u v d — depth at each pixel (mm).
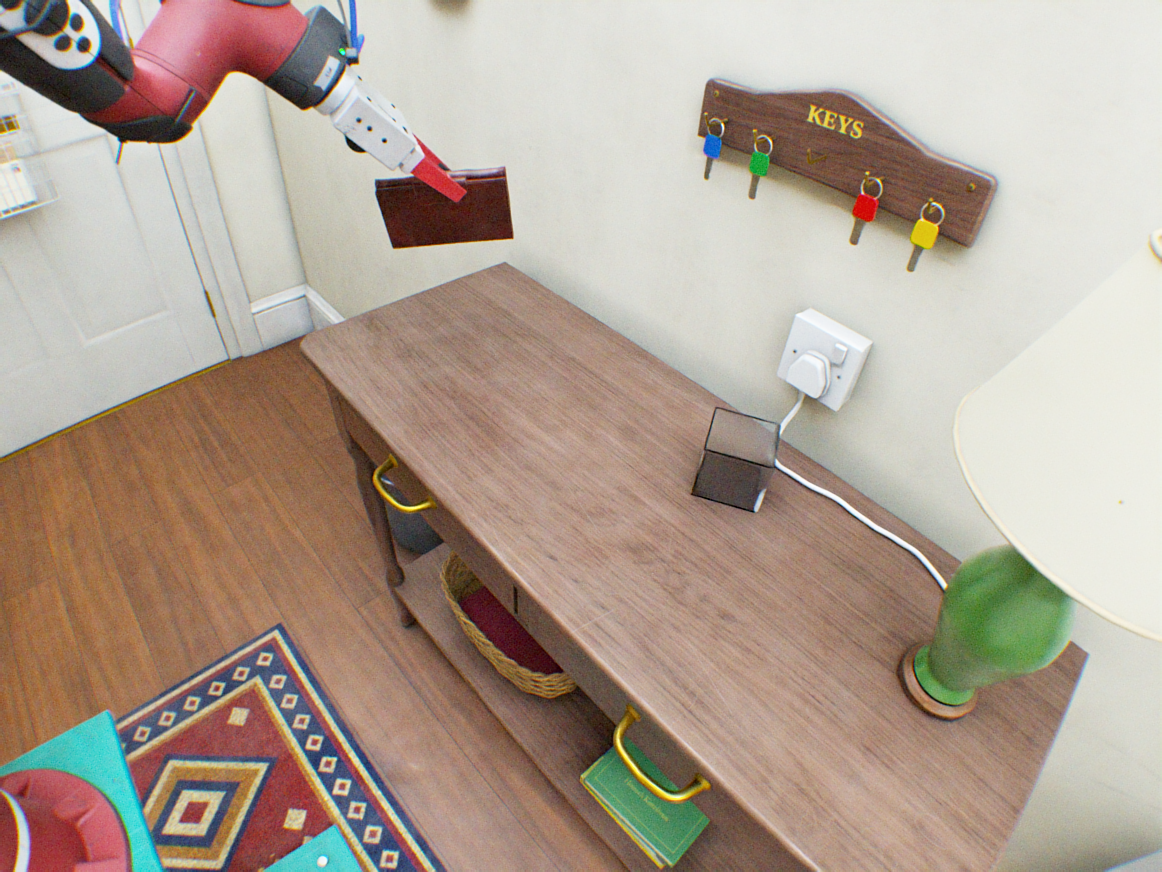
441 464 729
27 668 1238
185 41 485
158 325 1863
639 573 636
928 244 545
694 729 520
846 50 547
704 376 902
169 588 1440
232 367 2086
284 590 1471
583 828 1139
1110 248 454
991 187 496
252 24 518
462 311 971
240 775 1142
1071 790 696
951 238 544
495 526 668
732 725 524
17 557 1448
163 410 1904
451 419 787
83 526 1545
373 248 1584
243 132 1726
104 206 1565
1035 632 418
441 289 1016
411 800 1152
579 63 802
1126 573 286
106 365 1803
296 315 2185
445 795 1165
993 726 527
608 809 1008
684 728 520
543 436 775
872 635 597
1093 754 653
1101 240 457
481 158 1064
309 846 1054
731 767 497
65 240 1534
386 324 932
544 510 689
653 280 892
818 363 685
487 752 1235
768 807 474
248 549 1548
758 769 497
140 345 1853
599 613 599
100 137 1465
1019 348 554
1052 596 409
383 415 783
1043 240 495
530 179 992
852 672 566
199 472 1724
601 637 580
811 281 701
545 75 859
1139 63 375
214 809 1087
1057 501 311
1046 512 317
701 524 690
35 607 1352
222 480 1710
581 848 1111
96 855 404
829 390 711
